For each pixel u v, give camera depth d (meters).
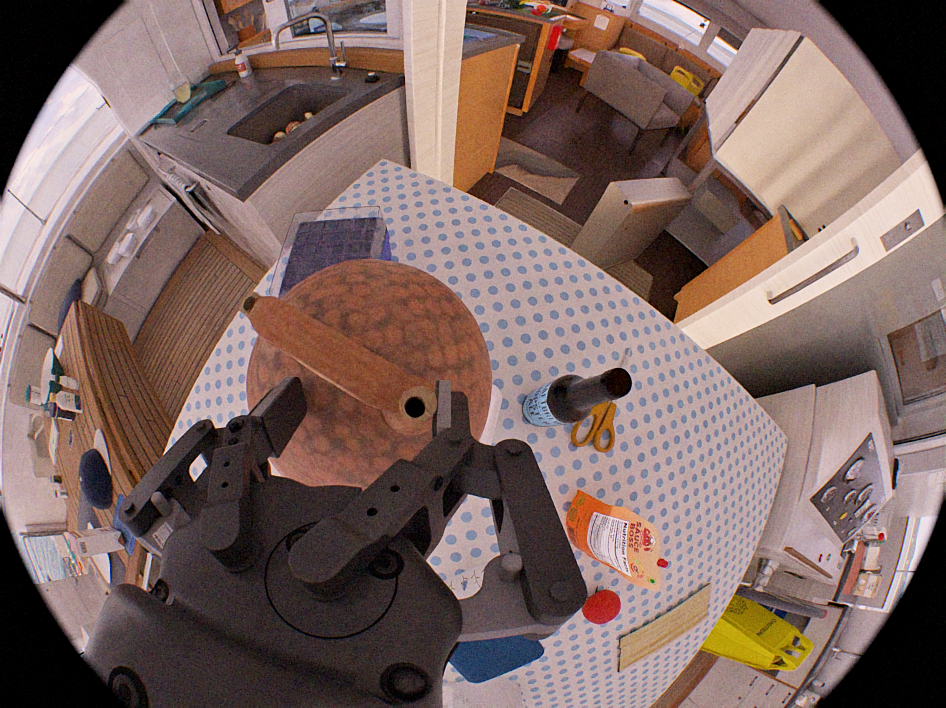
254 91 0.569
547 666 0.311
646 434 0.442
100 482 0.310
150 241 1.001
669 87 1.456
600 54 1.365
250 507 0.058
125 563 0.285
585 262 0.519
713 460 0.437
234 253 1.377
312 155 0.544
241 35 0.668
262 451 0.096
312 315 0.152
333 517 0.056
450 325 0.174
